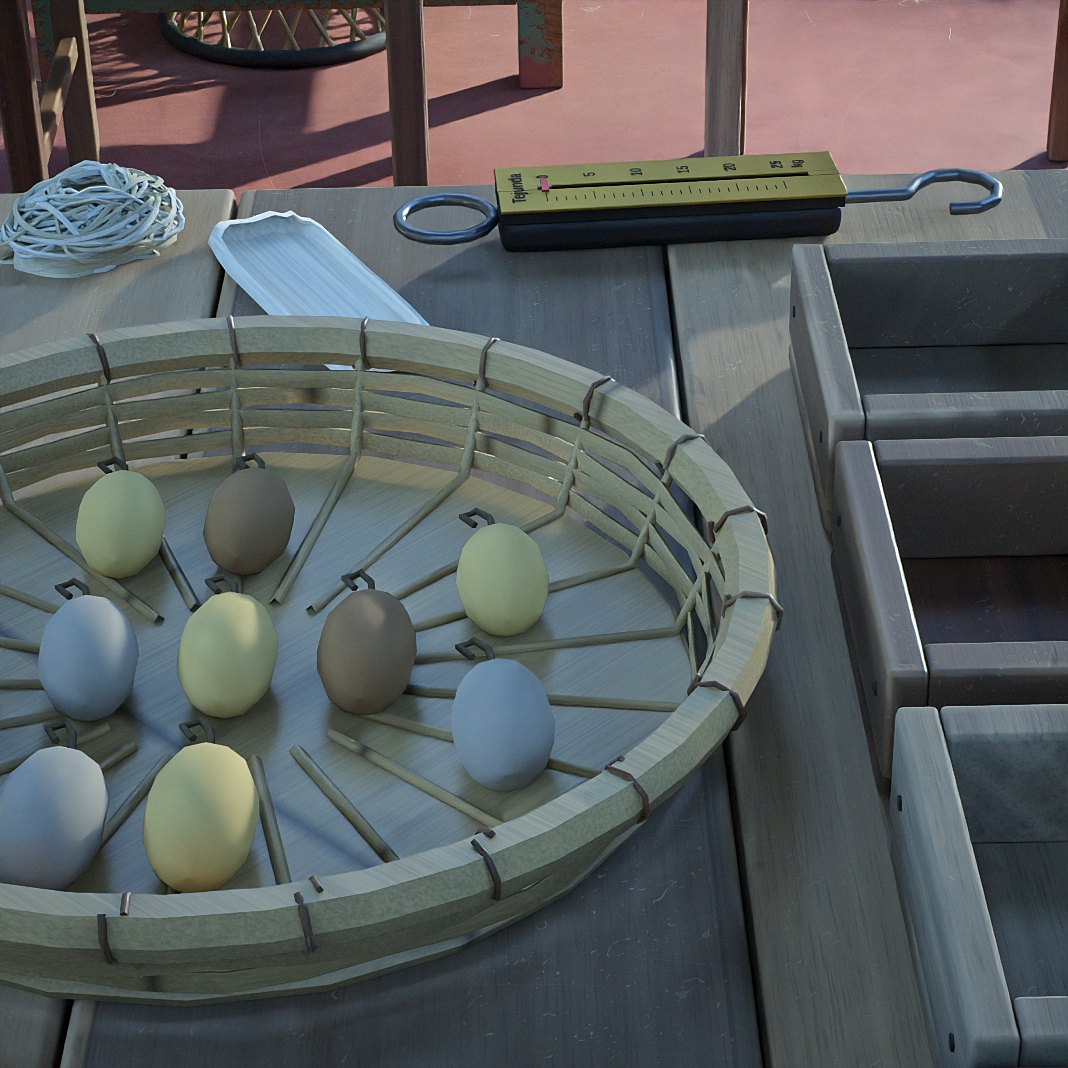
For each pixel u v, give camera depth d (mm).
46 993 695
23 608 850
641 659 817
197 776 717
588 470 884
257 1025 687
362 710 780
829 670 820
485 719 745
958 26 3237
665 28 3254
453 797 755
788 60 3153
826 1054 672
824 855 742
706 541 891
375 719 791
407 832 745
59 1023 693
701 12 3300
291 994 695
